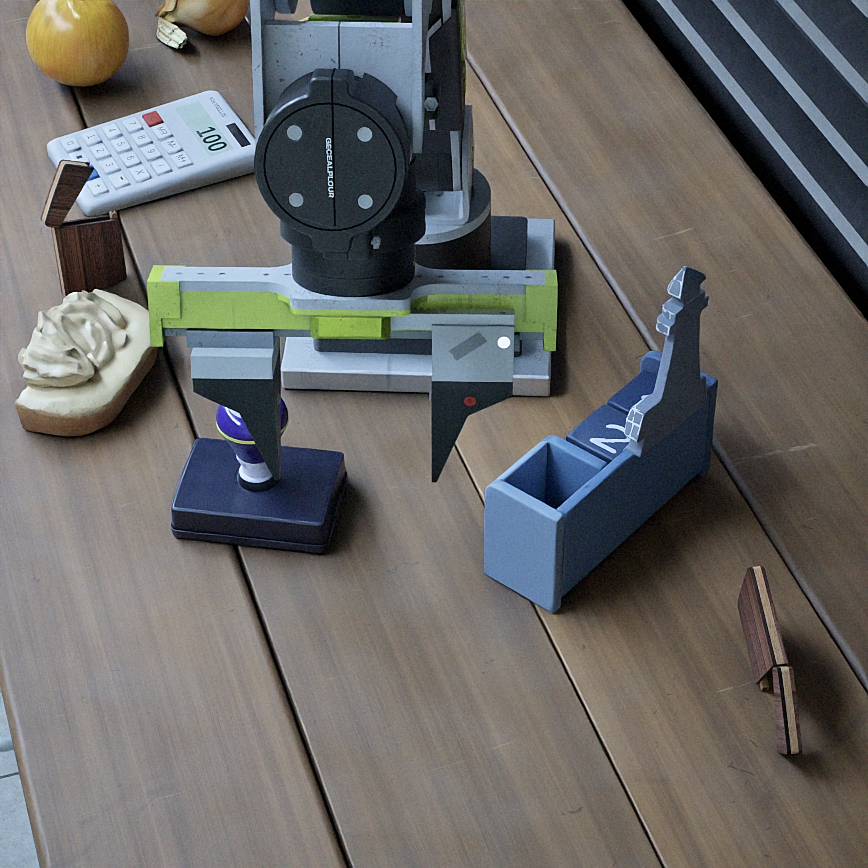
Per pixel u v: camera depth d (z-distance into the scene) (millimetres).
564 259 1525
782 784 1161
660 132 1649
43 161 1629
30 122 1670
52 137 1654
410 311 934
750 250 1531
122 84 1711
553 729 1193
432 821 1145
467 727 1195
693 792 1157
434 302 951
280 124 837
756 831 1137
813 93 1749
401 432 1386
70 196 1442
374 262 925
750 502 1334
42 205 1585
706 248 1534
